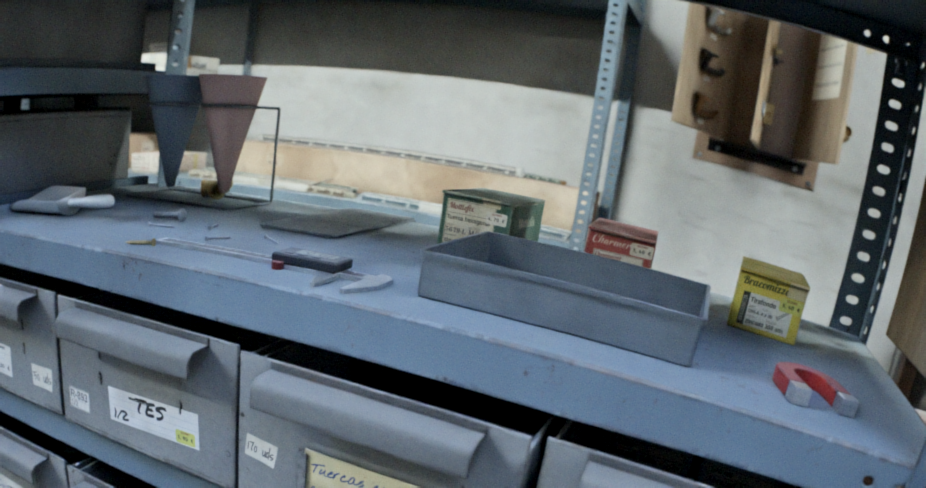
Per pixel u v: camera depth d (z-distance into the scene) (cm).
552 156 201.1
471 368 43.6
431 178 199.2
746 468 38.1
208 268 50.4
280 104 232.4
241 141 78.2
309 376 46.6
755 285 54.2
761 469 37.7
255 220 72.1
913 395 176.2
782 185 174.3
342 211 81.8
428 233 76.3
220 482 55.4
